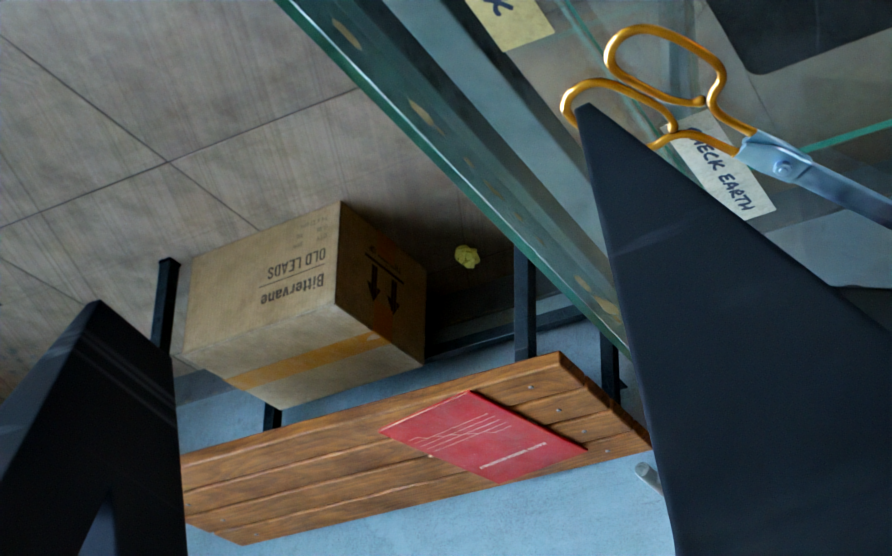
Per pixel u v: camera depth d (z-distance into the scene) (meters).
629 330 0.080
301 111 1.786
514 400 1.759
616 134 0.097
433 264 2.176
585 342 2.111
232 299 2.027
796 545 0.057
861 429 0.066
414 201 2.001
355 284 1.974
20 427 0.103
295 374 2.120
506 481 2.020
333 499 2.067
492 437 1.858
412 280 2.136
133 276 2.160
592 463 1.985
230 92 1.740
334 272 1.935
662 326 0.079
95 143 1.826
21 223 1.999
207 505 2.063
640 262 0.084
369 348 2.047
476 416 1.787
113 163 1.871
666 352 0.077
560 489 2.033
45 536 0.102
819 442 0.067
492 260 2.175
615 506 1.977
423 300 2.156
